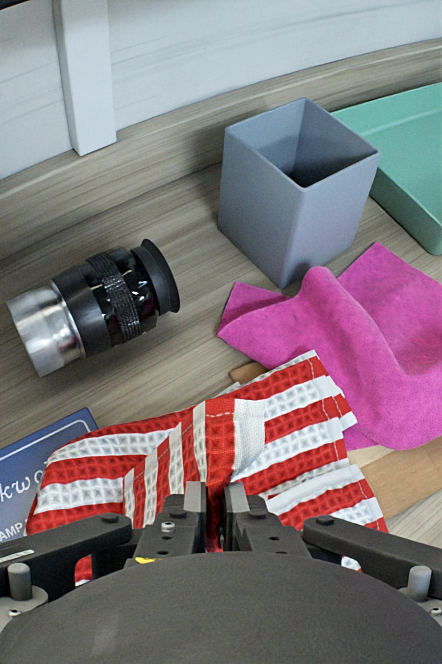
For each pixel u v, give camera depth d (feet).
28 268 1.324
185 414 1.093
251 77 1.452
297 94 1.513
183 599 0.180
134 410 1.144
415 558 0.396
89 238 1.382
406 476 1.078
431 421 1.065
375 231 1.448
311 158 1.346
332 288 1.173
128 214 1.431
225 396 1.118
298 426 1.086
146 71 1.240
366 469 1.084
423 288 1.326
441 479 1.076
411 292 1.308
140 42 1.163
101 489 0.919
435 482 1.072
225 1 1.197
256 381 1.127
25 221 1.285
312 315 1.217
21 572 0.362
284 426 1.086
